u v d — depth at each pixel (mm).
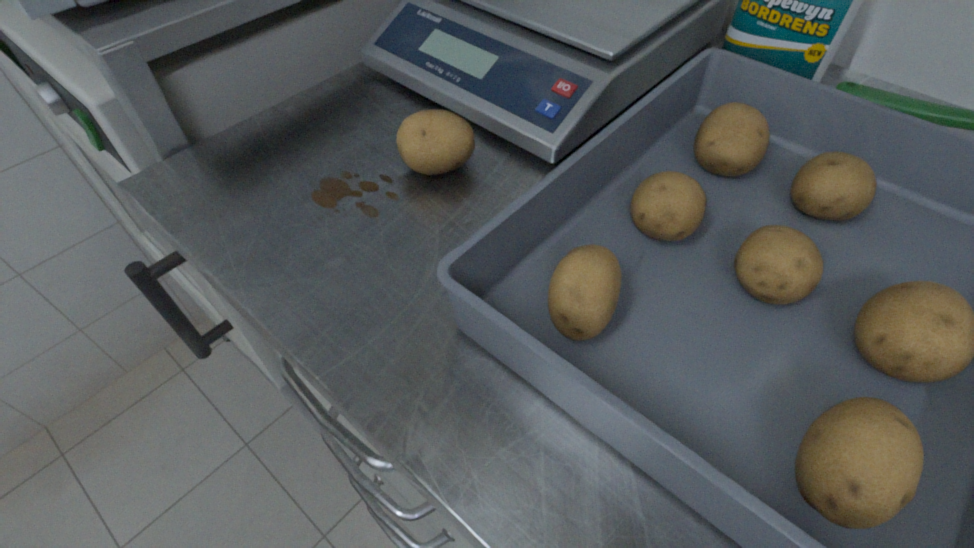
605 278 317
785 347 343
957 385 325
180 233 415
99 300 1190
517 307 364
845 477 244
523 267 386
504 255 362
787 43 503
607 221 417
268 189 447
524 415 317
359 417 316
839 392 323
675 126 494
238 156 476
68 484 1170
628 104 504
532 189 357
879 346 307
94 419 1268
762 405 317
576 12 491
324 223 421
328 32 578
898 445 244
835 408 277
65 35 444
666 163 463
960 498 281
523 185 450
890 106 500
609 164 424
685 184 372
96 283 1164
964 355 288
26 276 1049
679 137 487
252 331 738
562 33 467
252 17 474
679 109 485
